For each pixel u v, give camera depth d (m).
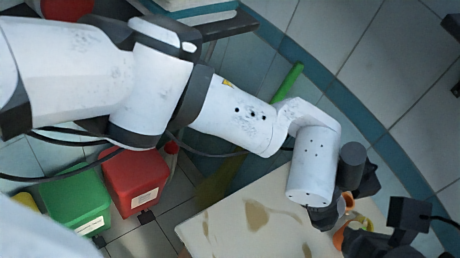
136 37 0.222
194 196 1.574
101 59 0.205
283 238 0.643
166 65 0.239
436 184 0.478
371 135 0.602
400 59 0.425
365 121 0.599
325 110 0.701
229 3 0.485
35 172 1.202
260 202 0.676
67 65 0.181
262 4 0.672
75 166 1.234
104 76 0.214
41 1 0.432
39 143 1.063
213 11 0.492
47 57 0.167
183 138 1.593
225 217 0.663
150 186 1.253
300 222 0.657
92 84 0.211
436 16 0.296
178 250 1.466
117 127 0.287
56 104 0.196
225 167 1.165
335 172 0.324
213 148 1.372
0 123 0.168
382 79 0.494
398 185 0.587
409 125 0.486
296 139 0.356
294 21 0.620
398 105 0.489
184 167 1.638
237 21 0.524
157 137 0.308
